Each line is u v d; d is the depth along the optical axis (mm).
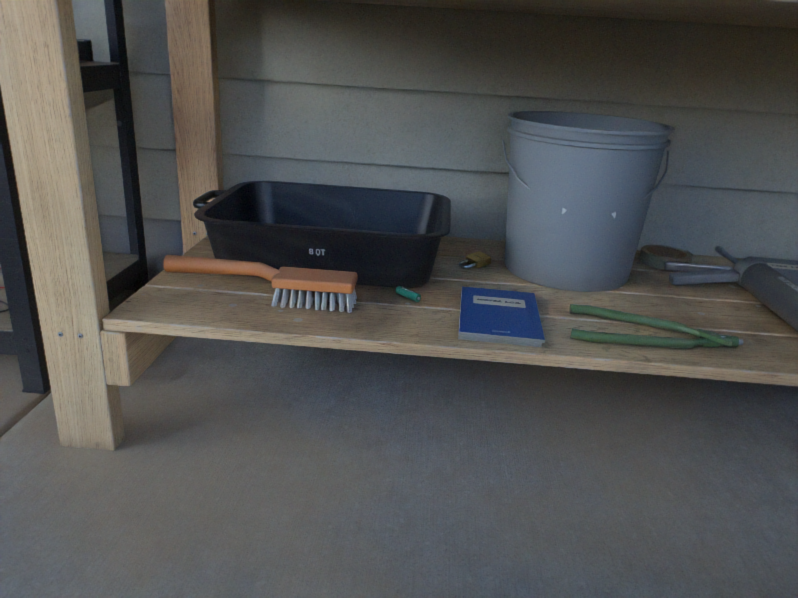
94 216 903
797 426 1204
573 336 958
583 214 1092
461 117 1407
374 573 817
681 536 911
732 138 1384
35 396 1154
